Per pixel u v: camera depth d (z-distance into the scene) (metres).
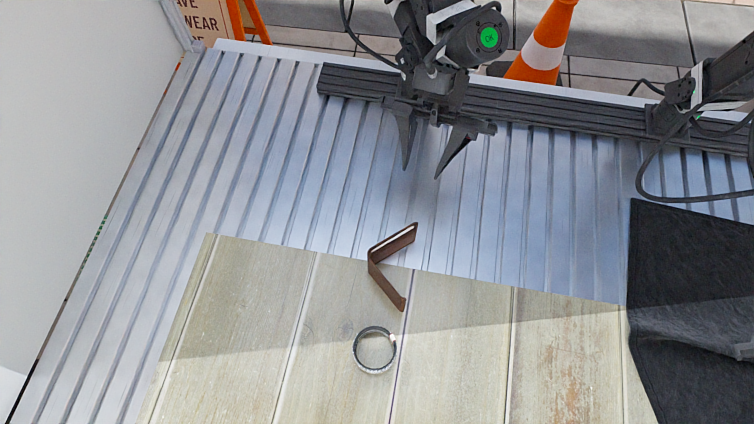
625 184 0.775
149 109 0.821
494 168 0.788
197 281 0.703
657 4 2.096
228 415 0.624
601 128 0.800
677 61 1.953
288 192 0.769
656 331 0.649
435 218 0.749
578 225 0.744
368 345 0.663
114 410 0.627
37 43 0.571
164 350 0.660
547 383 0.641
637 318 0.670
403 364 0.652
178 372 0.647
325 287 0.699
